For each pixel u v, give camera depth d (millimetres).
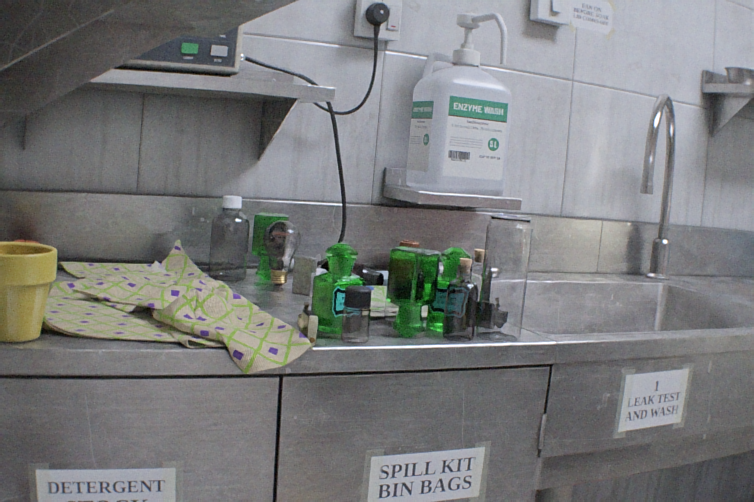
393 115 1607
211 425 911
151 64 1213
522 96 1717
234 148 1492
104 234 1405
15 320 815
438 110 1488
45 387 827
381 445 1003
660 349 1163
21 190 1346
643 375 1162
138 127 1414
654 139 1559
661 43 1852
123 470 876
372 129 1594
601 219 1854
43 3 122
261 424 935
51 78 639
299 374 952
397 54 1589
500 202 1555
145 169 1432
